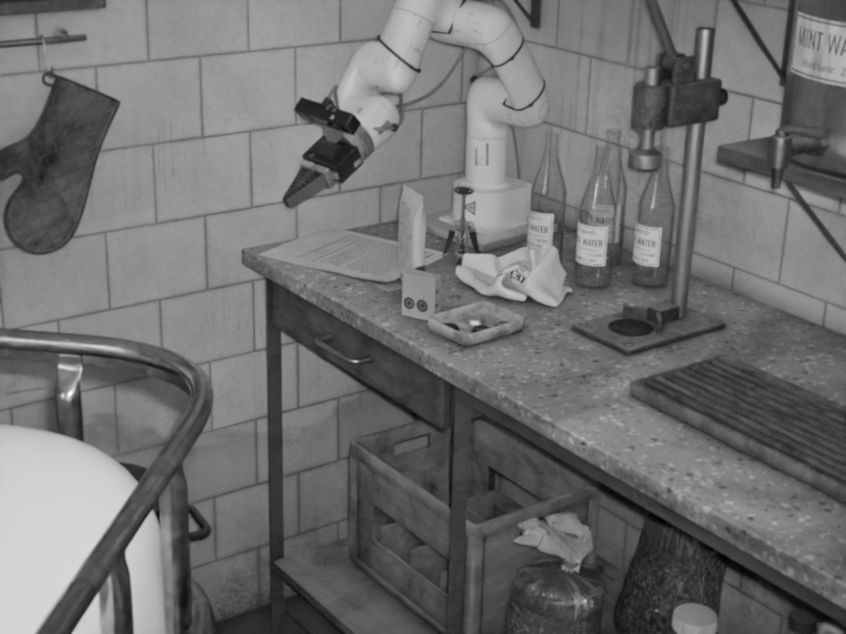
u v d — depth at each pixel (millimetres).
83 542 1078
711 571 2374
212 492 2819
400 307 2294
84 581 891
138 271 2562
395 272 2450
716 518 1670
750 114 2311
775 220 2310
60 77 2296
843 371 2090
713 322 2235
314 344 2446
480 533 2370
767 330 2241
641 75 2500
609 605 2635
